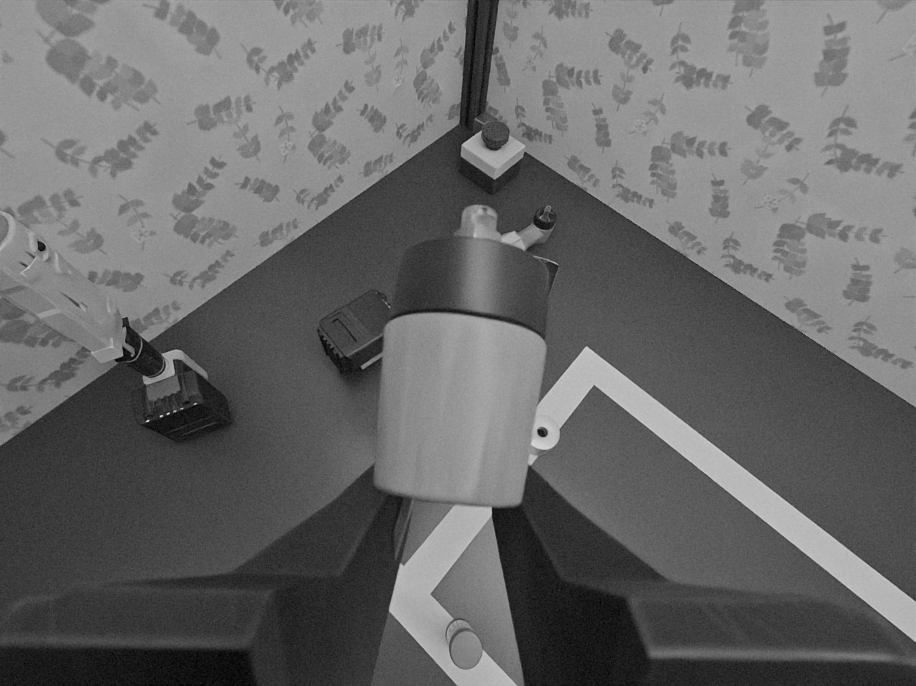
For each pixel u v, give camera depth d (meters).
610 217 0.684
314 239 0.633
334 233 0.640
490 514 0.483
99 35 0.333
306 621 0.056
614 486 0.504
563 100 0.627
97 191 0.399
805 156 0.474
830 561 0.482
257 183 0.524
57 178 0.370
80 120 0.357
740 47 0.451
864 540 0.494
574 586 0.061
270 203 0.557
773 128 0.477
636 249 0.659
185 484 0.479
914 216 0.444
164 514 0.465
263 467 0.491
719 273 0.638
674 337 0.595
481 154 0.652
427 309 0.078
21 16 0.297
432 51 0.603
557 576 0.068
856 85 0.410
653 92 0.537
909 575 0.480
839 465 0.530
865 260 0.500
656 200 0.630
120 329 0.362
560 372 0.563
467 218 0.094
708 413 0.550
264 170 0.520
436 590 0.448
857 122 0.427
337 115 0.550
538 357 0.081
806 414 0.557
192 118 0.421
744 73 0.463
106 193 0.406
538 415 0.504
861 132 0.430
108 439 0.495
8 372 0.442
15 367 0.444
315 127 0.536
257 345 0.556
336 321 0.490
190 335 0.556
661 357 0.581
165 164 0.429
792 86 0.443
